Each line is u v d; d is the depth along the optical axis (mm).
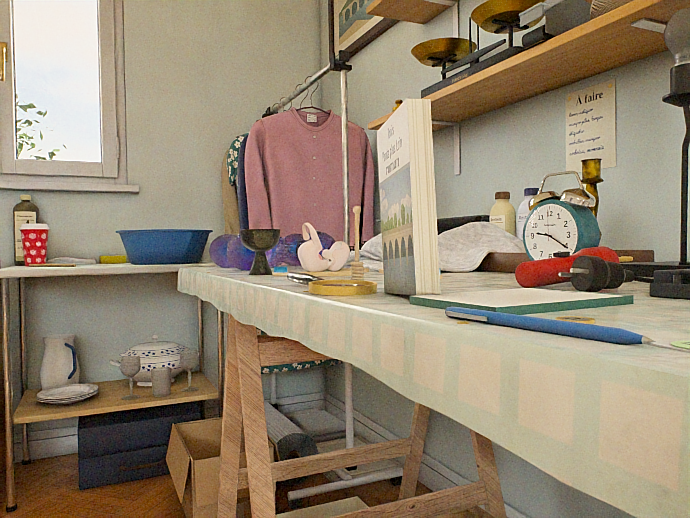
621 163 1110
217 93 2349
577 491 1232
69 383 1975
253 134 1854
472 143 1542
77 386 1948
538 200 803
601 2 946
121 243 2197
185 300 2305
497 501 1301
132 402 1838
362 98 2159
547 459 262
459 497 1267
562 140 1248
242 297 801
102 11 2167
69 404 1826
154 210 2248
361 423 2222
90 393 1859
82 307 2142
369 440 2157
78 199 2130
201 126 2323
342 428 2246
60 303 2109
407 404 1901
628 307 421
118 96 2218
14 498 1672
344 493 1750
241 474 1388
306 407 2533
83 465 1802
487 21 1224
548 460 261
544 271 606
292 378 2511
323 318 519
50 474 1934
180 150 2288
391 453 1581
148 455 1887
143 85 2223
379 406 2091
